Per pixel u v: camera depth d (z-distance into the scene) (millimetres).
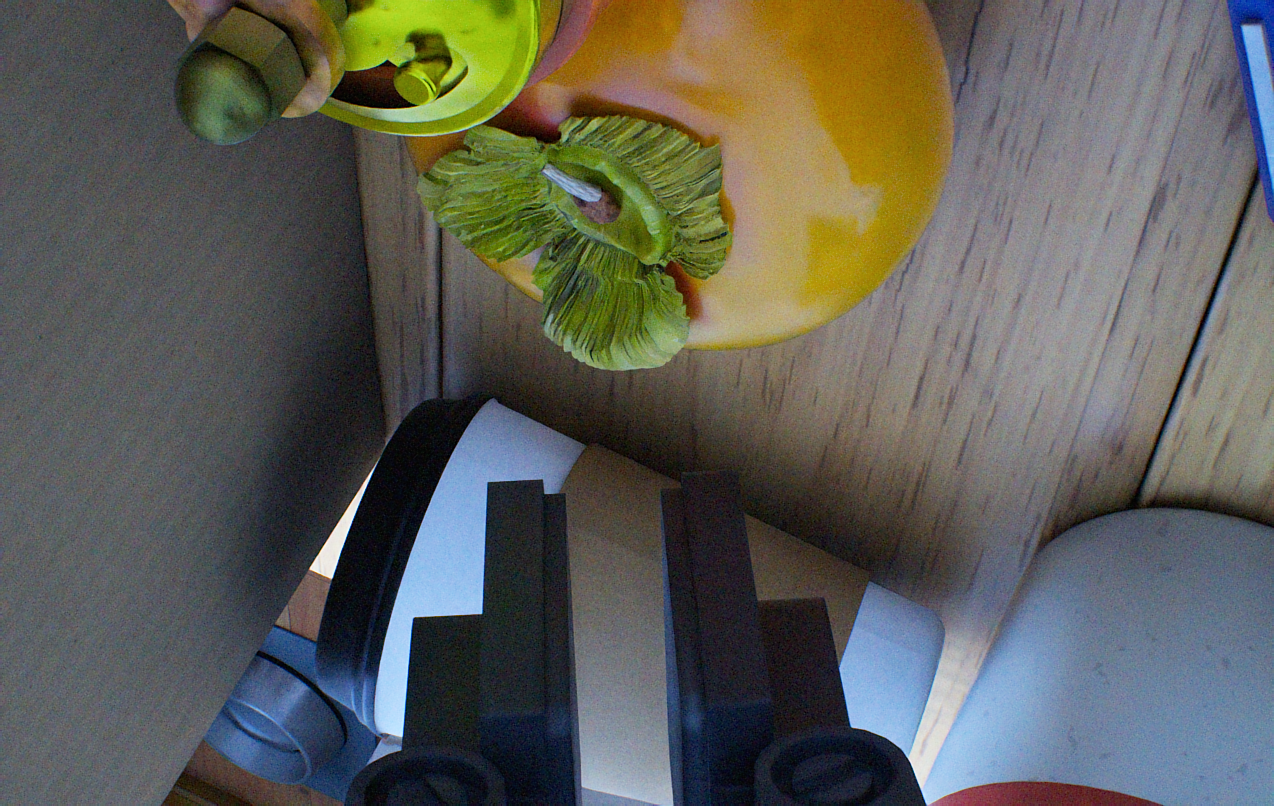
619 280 318
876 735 178
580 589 405
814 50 292
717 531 201
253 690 2234
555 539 204
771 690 194
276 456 424
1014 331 377
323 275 417
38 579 350
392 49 226
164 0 328
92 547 363
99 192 329
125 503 370
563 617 192
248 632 439
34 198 312
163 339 364
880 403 405
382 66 240
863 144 299
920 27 308
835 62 294
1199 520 382
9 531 336
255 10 214
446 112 236
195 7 218
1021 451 398
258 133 372
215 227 368
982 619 438
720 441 432
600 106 295
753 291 309
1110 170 343
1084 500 400
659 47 289
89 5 309
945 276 375
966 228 365
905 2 305
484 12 221
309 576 2109
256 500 422
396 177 416
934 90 310
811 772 175
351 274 430
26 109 303
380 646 408
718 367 417
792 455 426
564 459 422
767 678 181
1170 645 365
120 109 327
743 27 289
